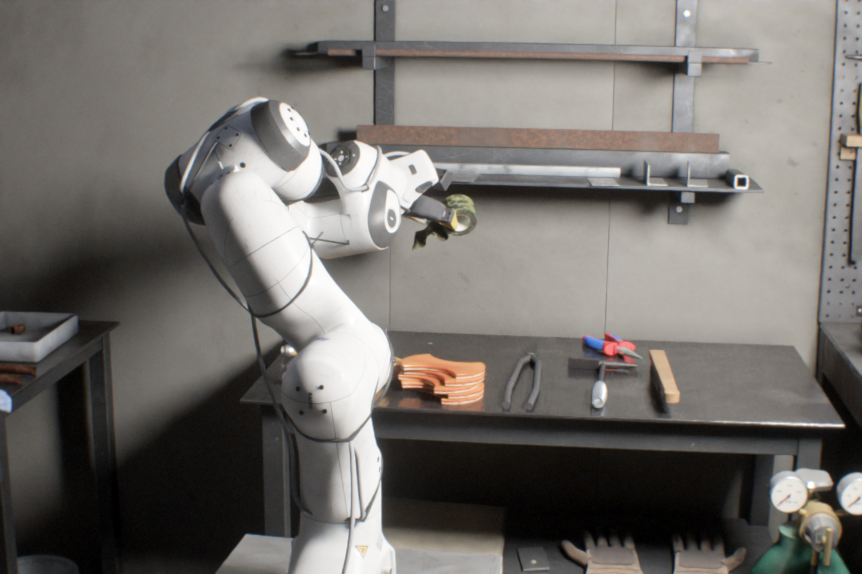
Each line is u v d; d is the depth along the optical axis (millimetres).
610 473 2653
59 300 2722
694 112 2479
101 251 2687
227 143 1678
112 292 2704
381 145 2505
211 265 1724
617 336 2591
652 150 2449
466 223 2329
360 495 1633
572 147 2466
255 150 1670
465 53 2314
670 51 2366
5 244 2711
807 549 1807
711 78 2462
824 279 2496
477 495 2699
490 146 2485
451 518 2540
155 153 2628
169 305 2694
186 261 2669
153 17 2569
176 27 2568
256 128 1666
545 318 2601
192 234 1698
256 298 1625
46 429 2790
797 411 2095
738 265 2531
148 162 2634
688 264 2543
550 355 2440
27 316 2573
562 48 2389
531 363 2383
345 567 1540
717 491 2634
